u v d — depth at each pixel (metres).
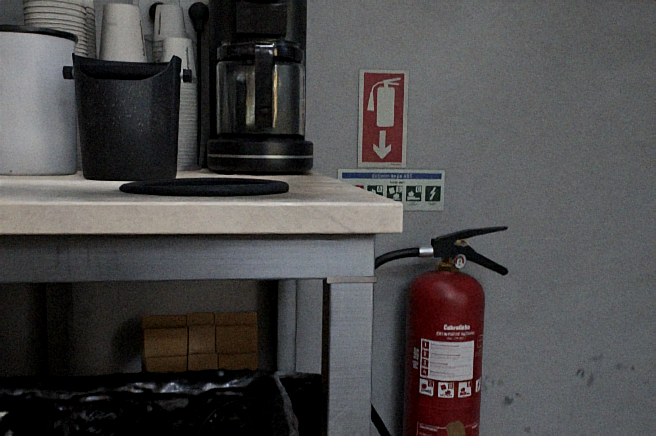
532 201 1.385
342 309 0.553
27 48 0.822
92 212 0.506
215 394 0.878
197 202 0.517
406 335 1.288
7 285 1.268
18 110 0.828
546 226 1.396
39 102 0.836
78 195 0.560
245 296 1.330
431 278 1.246
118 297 1.298
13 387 0.847
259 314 1.339
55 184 0.693
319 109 1.304
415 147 1.338
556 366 1.438
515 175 1.373
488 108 1.348
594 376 1.453
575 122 1.376
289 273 0.544
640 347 1.458
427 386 1.239
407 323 1.280
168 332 1.221
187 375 0.885
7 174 0.839
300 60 0.984
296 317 1.285
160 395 0.865
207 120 1.278
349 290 0.552
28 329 1.283
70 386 0.858
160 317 1.229
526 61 1.346
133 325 1.308
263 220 0.523
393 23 1.302
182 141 1.069
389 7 1.297
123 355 1.313
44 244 0.516
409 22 1.306
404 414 1.304
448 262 1.262
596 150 1.389
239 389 0.879
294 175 0.975
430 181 1.349
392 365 1.389
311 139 1.309
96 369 1.310
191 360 1.215
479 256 1.268
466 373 1.230
